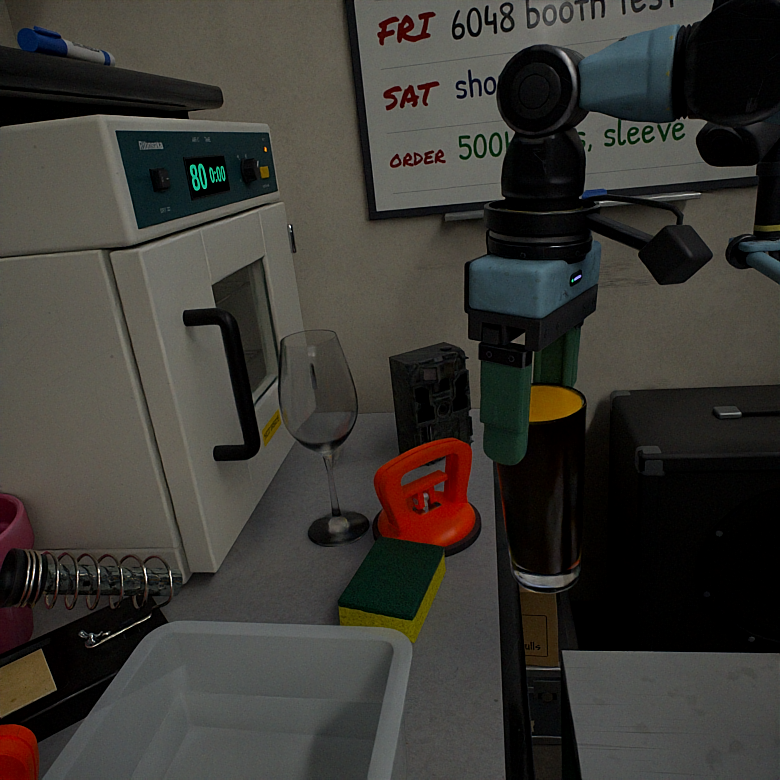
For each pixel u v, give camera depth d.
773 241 0.679
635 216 1.231
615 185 1.202
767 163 0.659
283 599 0.623
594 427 1.396
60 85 0.552
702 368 1.320
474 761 0.441
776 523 1.075
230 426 0.681
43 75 0.527
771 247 0.670
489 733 0.460
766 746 0.558
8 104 0.572
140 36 1.227
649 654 0.667
